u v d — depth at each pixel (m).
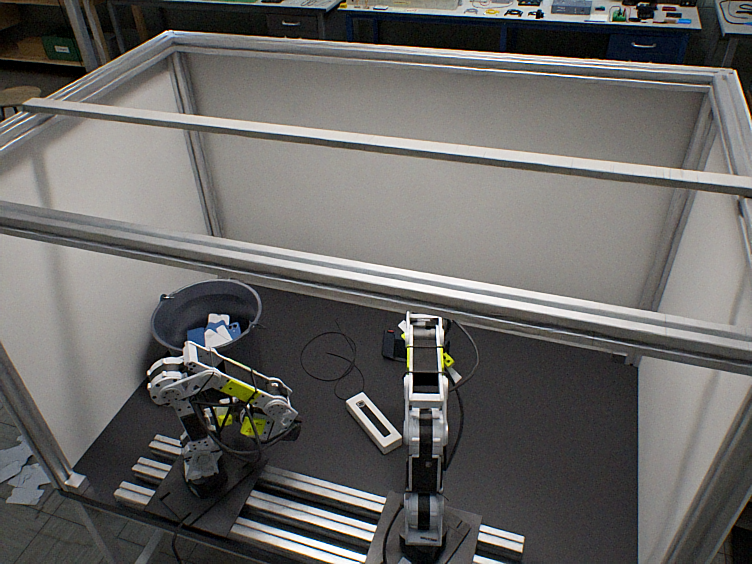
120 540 2.309
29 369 1.465
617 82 1.395
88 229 0.951
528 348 1.942
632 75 1.376
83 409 1.668
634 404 1.754
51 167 1.424
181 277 2.006
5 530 2.360
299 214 1.981
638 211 1.606
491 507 1.524
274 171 1.910
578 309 0.771
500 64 1.455
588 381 1.827
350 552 1.408
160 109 1.760
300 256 0.873
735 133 1.110
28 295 1.424
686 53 4.545
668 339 0.725
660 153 1.499
